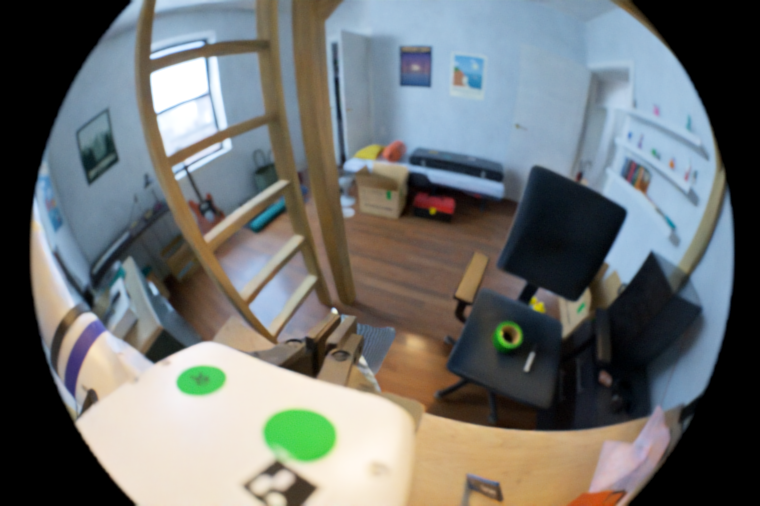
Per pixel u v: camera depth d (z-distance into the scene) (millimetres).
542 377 560
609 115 2062
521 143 2002
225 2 694
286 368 92
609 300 963
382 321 1300
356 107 2349
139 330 350
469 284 639
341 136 3655
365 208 2205
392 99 2392
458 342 727
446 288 1480
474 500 175
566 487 117
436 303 1389
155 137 256
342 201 2384
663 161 384
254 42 376
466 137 2371
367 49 1992
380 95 2404
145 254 1263
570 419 459
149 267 1212
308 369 99
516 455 230
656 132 375
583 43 808
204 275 1570
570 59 1079
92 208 556
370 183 1953
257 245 1875
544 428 588
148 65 131
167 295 1325
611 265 1021
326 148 744
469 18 1313
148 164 1082
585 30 646
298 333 1225
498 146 2263
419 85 2148
